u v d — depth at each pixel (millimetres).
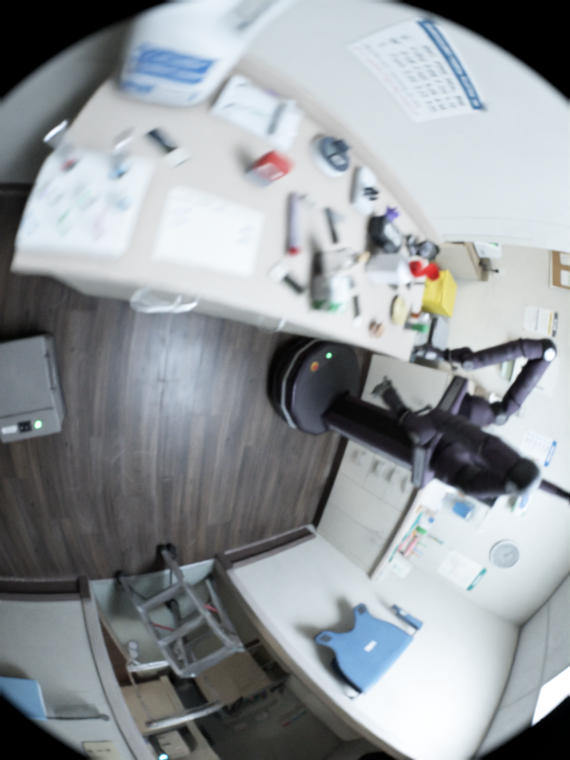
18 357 560
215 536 1632
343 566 1844
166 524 1351
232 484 1584
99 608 1130
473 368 810
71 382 848
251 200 309
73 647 563
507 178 248
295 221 349
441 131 228
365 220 460
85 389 898
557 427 1115
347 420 1414
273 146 287
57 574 906
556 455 1099
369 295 537
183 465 1323
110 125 143
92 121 124
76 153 125
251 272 354
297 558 1872
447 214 487
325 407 1514
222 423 1404
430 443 780
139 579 1311
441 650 938
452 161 293
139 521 1228
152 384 1097
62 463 886
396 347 677
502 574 1234
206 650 2163
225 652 936
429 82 129
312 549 2013
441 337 1683
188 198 257
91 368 894
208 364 1248
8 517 692
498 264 1440
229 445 1479
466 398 892
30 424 639
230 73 176
